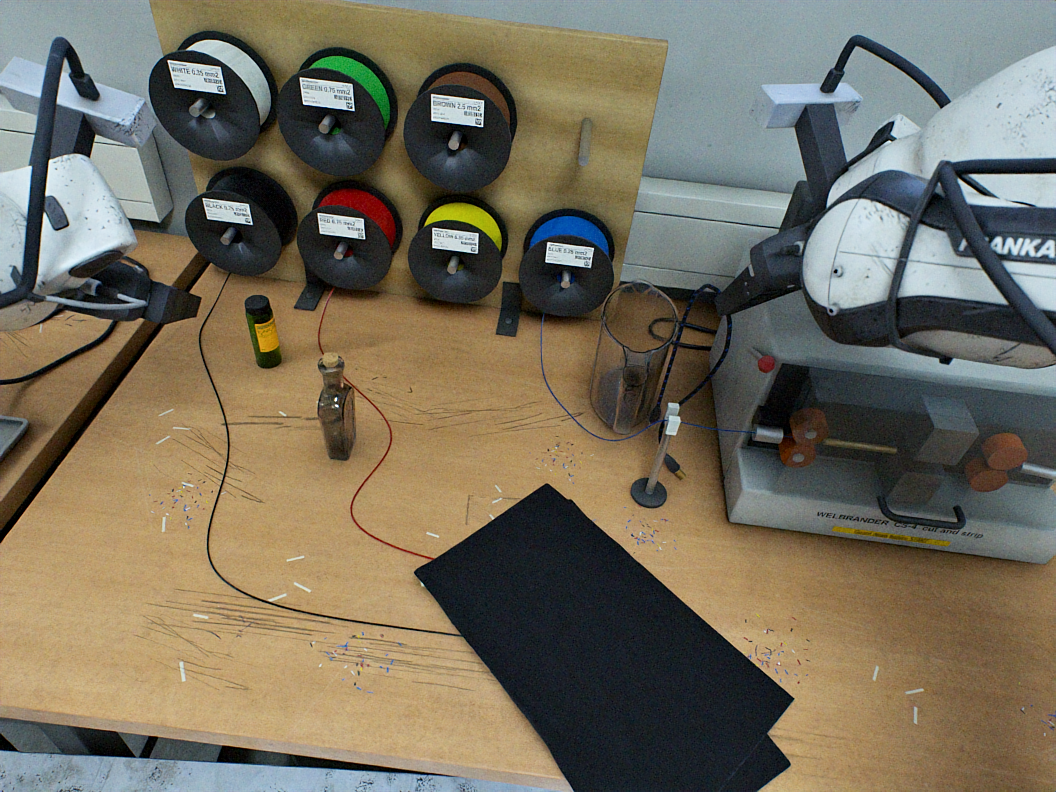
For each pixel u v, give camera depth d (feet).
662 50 2.785
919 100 3.126
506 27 2.785
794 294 2.754
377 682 2.272
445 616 2.449
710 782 2.129
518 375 3.340
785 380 2.546
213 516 2.662
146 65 3.363
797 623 2.538
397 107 3.002
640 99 2.916
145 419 2.971
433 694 2.259
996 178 1.444
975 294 1.155
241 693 2.217
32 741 4.686
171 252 3.806
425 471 2.891
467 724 2.202
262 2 2.817
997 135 1.409
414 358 3.367
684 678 2.351
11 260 1.404
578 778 2.102
